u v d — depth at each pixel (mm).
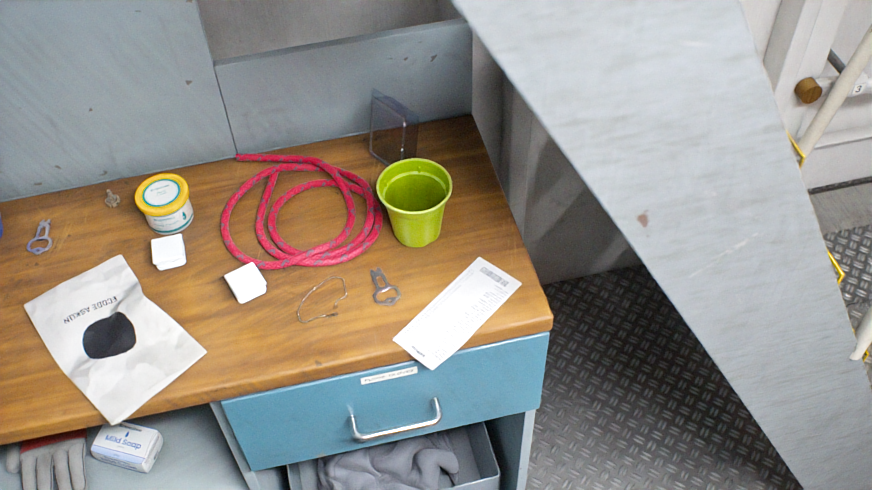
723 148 757
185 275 1103
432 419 1101
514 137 1623
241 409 1040
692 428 1860
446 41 1172
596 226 2002
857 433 1378
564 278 2131
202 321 1055
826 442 1373
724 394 1910
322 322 1048
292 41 1434
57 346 1031
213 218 1164
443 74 1214
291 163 1205
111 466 1293
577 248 2050
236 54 1428
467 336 1028
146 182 1139
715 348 1036
